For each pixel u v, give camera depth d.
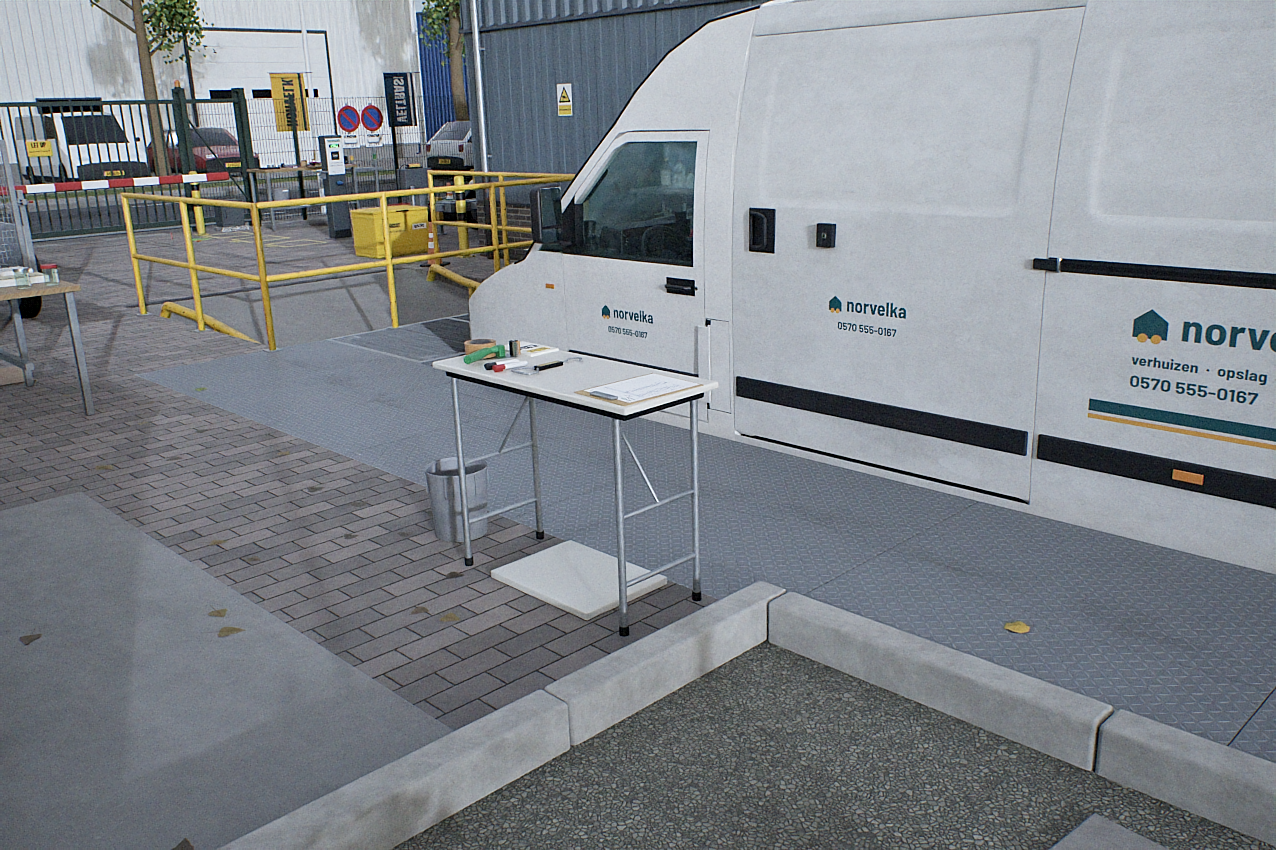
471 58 11.590
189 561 3.966
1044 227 3.946
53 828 2.477
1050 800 2.458
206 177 13.681
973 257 4.167
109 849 2.399
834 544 3.925
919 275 4.350
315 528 4.246
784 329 4.907
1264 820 2.290
